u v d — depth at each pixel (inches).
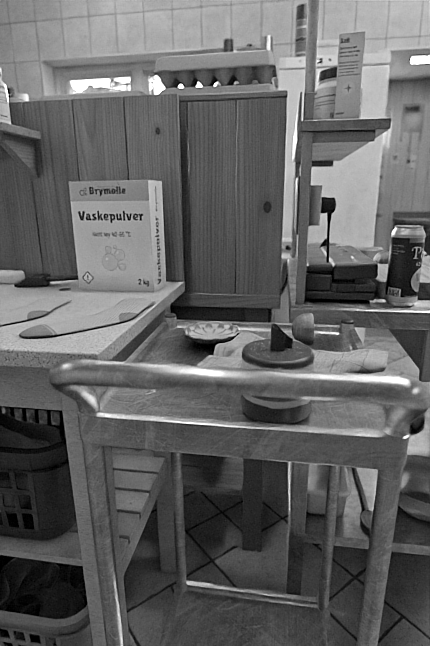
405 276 34.57
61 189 42.32
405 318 34.48
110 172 41.07
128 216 36.87
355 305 36.29
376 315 34.79
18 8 121.05
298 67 92.02
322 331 31.73
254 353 19.09
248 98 38.88
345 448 17.48
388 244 197.65
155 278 38.53
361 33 30.56
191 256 44.01
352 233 100.17
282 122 39.02
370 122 31.36
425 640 42.97
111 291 39.01
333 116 35.58
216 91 40.50
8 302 35.29
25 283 40.83
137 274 38.23
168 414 19.99
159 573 51.23
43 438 42.41
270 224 41.81
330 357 25.91
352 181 96.92
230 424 18.14
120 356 31.98
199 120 40.10
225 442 18.30
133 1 115.96
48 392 26.96
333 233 100.85
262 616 38.42
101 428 19.11
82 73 131.23
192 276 44.59
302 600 39.48
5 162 42.43
